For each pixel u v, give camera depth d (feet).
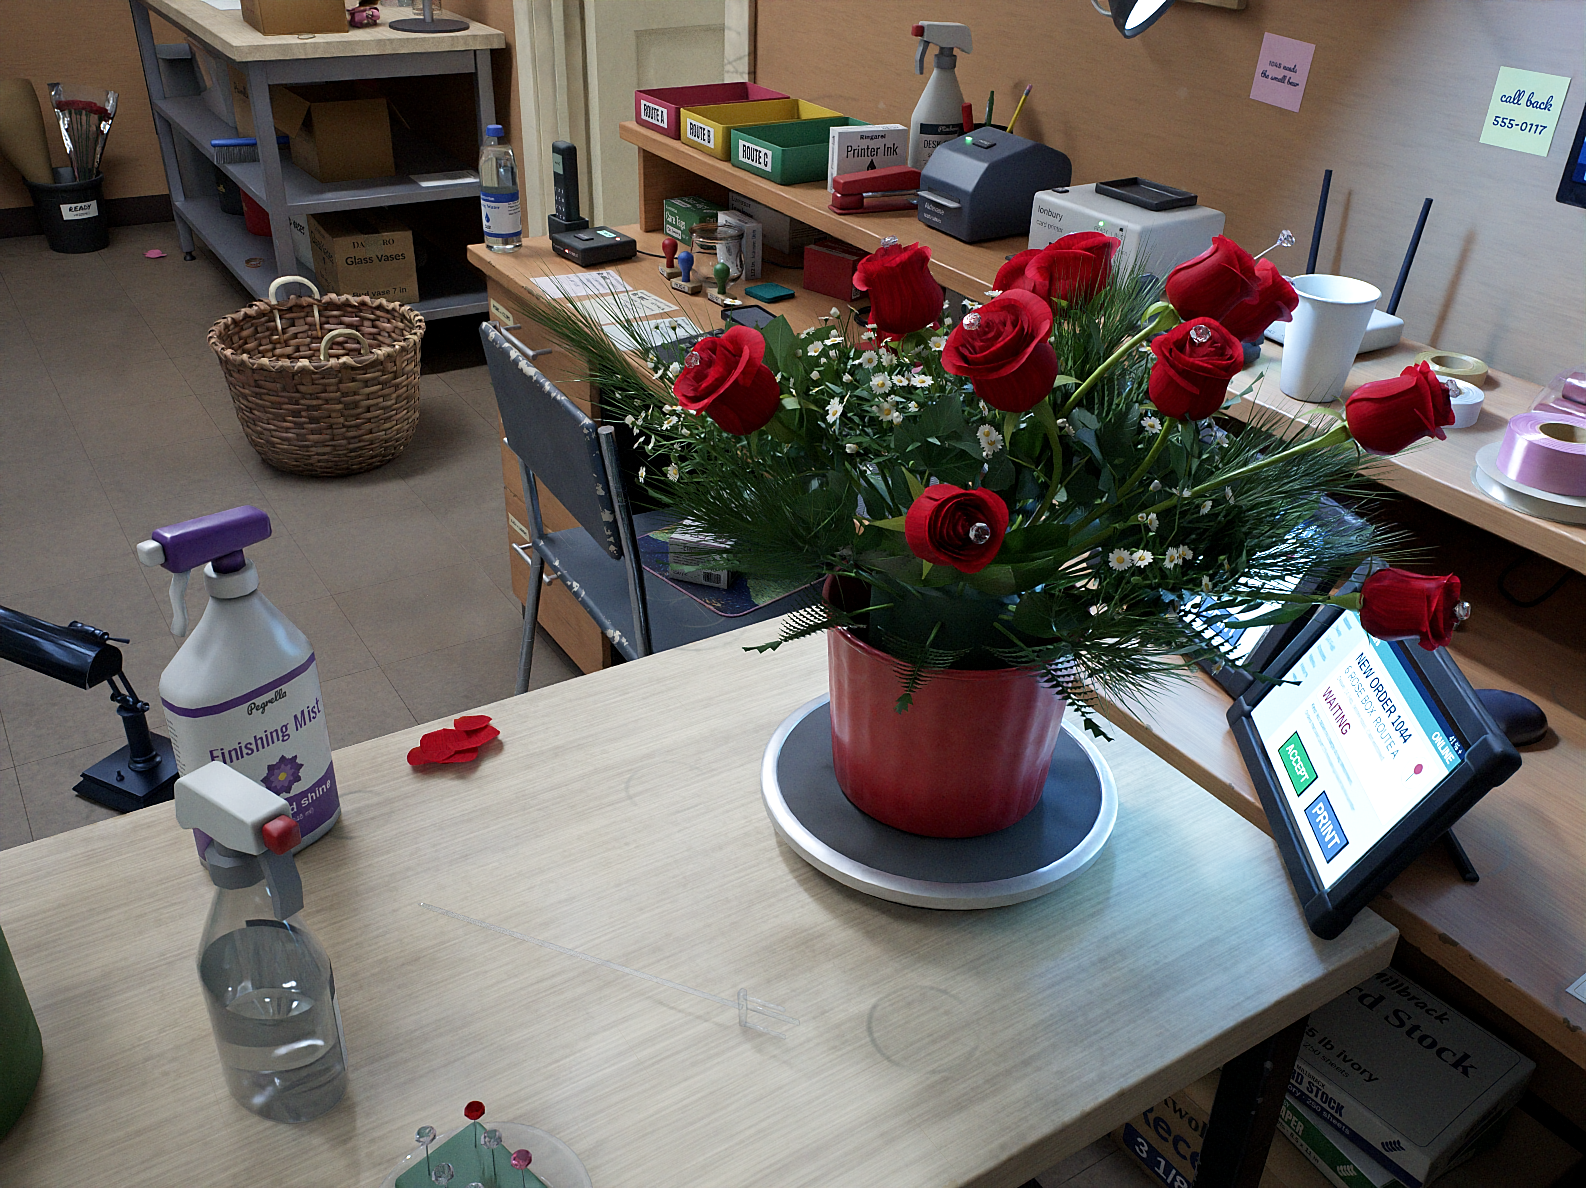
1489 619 4.592
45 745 7.754
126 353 12.913
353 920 3.196
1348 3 5.116
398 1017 2.952
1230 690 4.089
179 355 12.923
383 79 14.684
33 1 14.999
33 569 9.424
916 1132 2.746
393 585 9.415
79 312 13.813
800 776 3.517
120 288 14.488
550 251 7.798
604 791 3.635
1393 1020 5.146
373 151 12.043
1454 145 4.908
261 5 10.765
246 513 3.033
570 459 5.691
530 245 7.883
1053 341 3.073
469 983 3.041
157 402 11.956
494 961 3.100
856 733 3.272
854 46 7.675
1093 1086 2.861
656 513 7.228
